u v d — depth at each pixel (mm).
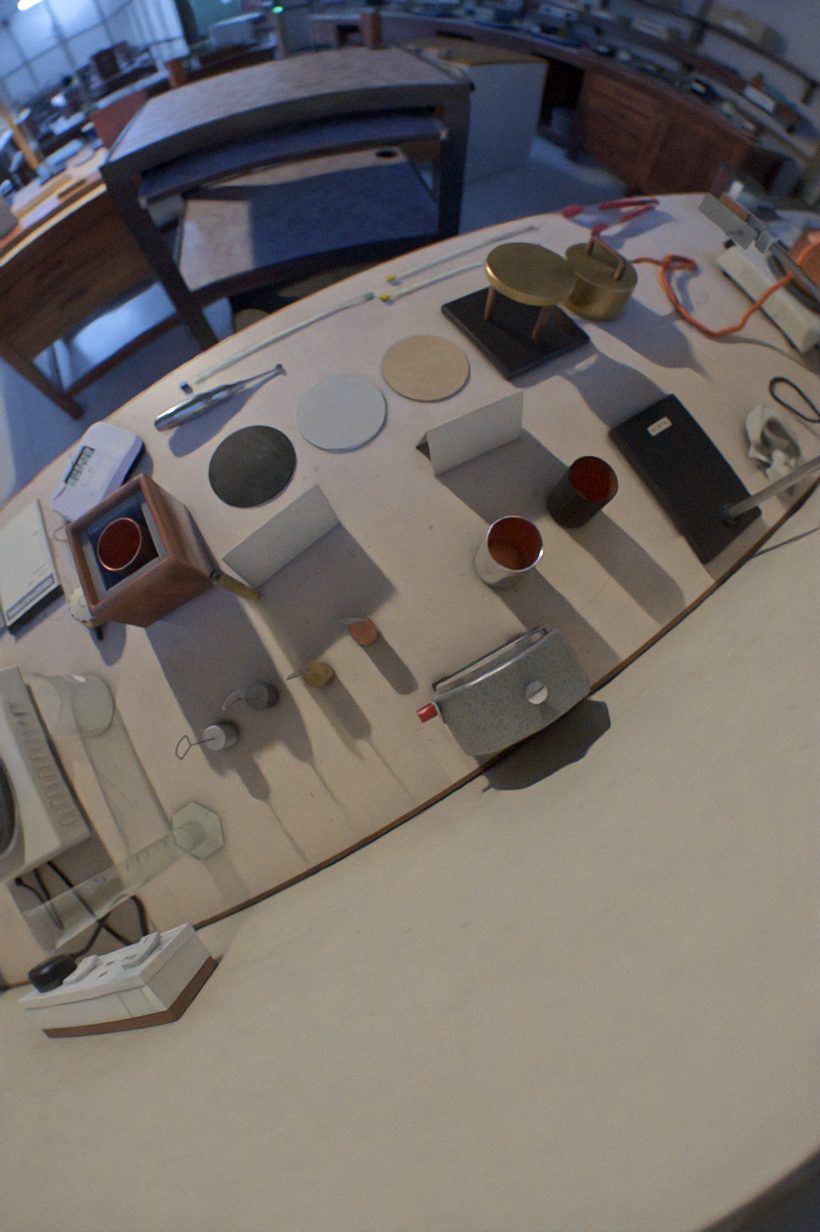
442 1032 121
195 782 433
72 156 867
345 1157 64
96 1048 166
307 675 418
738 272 522
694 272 559
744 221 210
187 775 435
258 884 413
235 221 837
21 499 501
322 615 463
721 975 77
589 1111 56
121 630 464
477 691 317
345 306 539
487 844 272
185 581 421
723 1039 55
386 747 438
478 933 179
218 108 433
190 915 405
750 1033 50
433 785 431
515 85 1164
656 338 526
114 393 1513
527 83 1167
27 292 895
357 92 422
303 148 499
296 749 439
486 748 319
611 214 586
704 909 108
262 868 416
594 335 526
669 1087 50
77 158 866
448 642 456
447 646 455
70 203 747
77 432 1486
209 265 805
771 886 94
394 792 430
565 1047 87
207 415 511
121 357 1408
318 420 500
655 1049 67
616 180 1774
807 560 308
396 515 481
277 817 427
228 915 412
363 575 470
